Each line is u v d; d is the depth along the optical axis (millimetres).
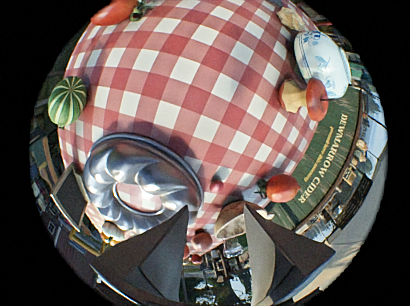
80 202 114
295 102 111
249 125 145
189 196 142
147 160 113
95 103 87
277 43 86
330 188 675
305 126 165
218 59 99
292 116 150
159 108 115
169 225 53
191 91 114
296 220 955
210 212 222
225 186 190
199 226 248
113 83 85
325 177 787
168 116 122
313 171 982
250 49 94
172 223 56
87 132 99
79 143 100
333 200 1508
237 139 152
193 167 160
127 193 163
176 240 54
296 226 909
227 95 122
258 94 126
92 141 108
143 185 111
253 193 218
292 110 128
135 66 84
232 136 149
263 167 187
